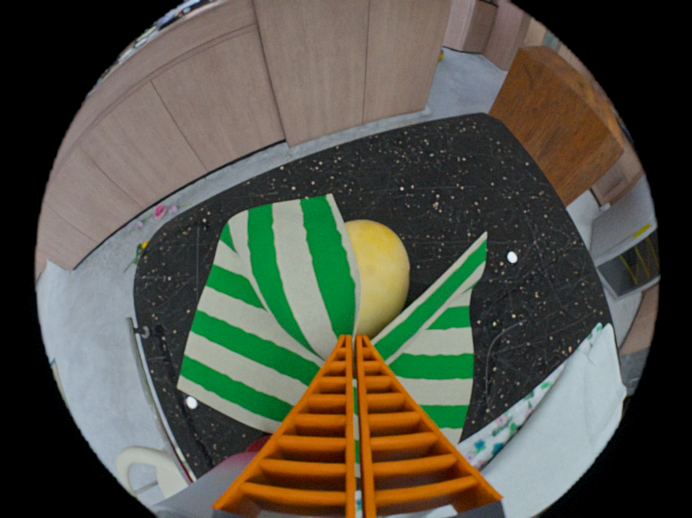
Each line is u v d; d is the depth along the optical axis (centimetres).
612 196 118.4
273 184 22.3
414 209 21.6
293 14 66.8
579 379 15.9
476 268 12.8
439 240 20.8
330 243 14.3
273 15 63.8
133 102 68.1
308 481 5.2
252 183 22.4
